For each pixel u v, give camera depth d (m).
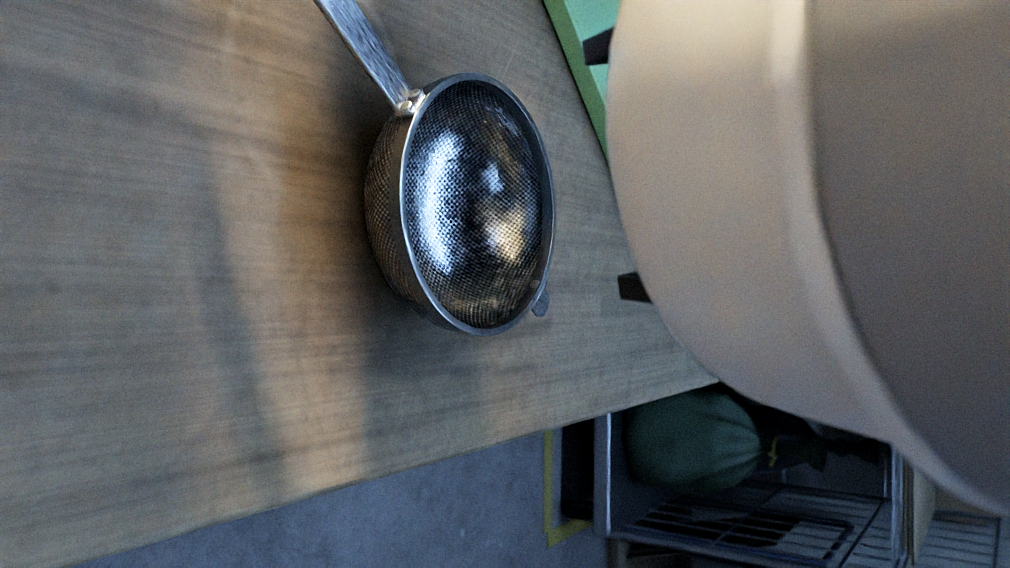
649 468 2.150
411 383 0.273
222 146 0.209
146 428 0.191
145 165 0.191
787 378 0.094
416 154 0.270
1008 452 0.055
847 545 2.595
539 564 2.147
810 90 0.057
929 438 0.061
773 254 0.083
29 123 0.168
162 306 0.194
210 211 0.206
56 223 0.173
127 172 0.187
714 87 0.086
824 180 0.056
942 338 0.053
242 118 0.214
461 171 0.284
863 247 0.055
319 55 0.238
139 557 1.176
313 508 1.464
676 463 2.108
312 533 1.462
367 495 1.585
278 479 0.225
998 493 0.062
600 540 2.457
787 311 0.085
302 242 0.232
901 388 0.059
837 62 0.054
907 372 0.057
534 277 0.279
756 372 0.099
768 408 2.478
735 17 0.082
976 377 0.052
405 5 0.271
